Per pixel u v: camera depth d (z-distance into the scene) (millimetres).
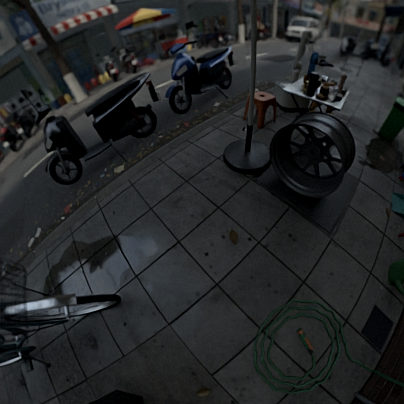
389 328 493
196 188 1360
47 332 851
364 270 741
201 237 1118
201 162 1516
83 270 1125
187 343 766
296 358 602
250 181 1299
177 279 988
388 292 609
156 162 1636
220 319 815
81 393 598
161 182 1467
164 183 1453
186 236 1142
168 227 1208
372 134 1382
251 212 1151
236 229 1102
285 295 812
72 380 648
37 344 793
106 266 1112
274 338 696
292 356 614
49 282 1097
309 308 723
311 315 700
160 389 623
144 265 1075
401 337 400
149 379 662
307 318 707
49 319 701
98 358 745
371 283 683
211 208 1228
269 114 1825
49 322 539
